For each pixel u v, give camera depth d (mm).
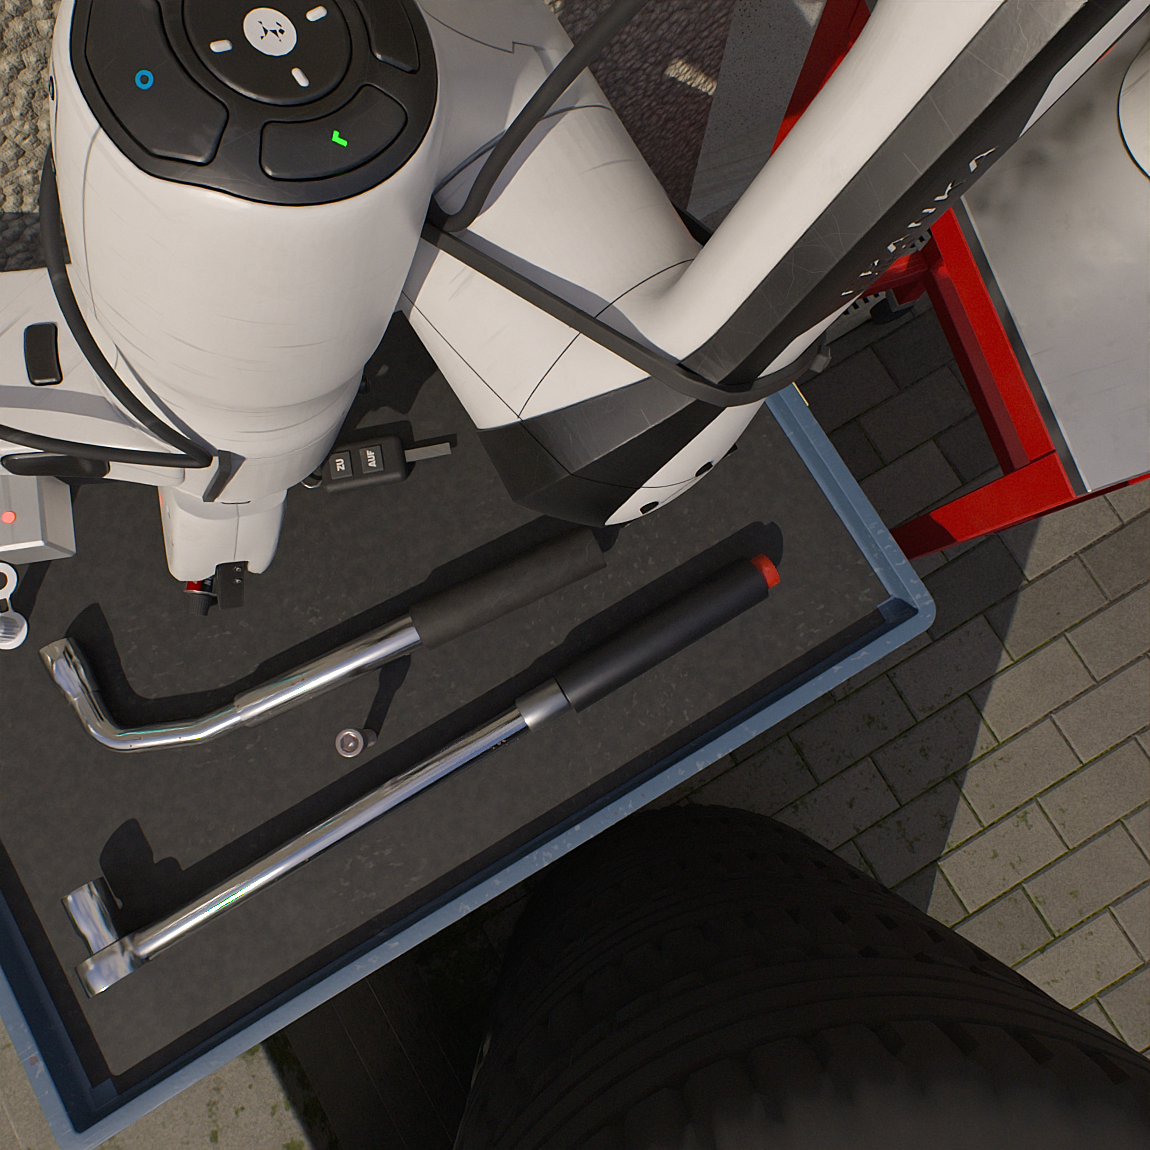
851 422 1393
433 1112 1055
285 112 158
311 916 521
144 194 160
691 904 709
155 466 271
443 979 1275
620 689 540
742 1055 440
